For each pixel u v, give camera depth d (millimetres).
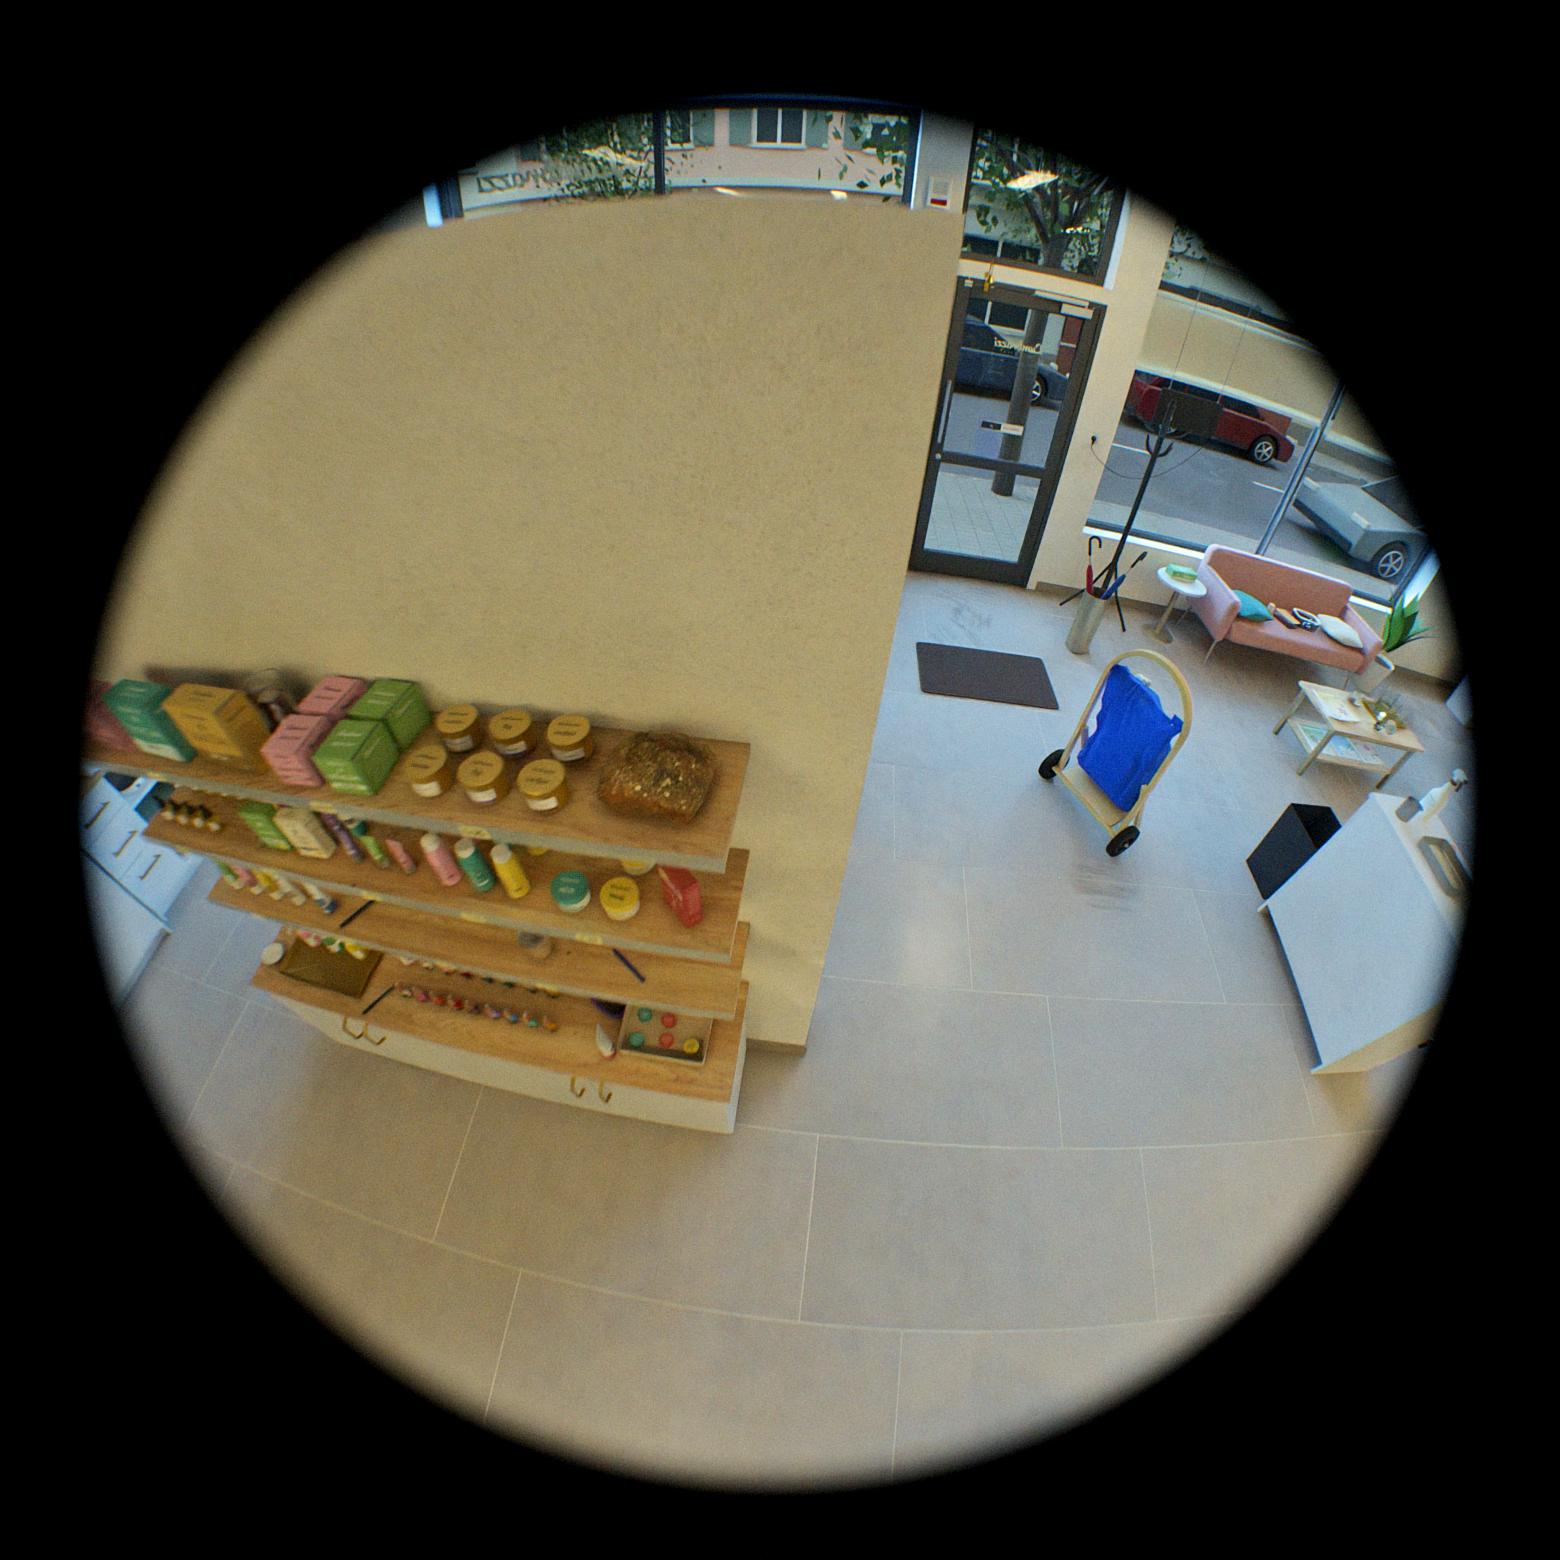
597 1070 1494
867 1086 2071
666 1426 1308
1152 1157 1862
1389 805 1898
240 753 874
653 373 591
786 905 1376
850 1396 1386
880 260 482
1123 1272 1600
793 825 1155
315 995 1545
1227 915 2585
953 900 2624
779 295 519
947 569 4610
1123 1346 1436
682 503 709
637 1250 1662
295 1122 1786
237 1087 1828
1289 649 3755
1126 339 3105
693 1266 1641
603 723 1012
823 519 706
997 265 2939
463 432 651
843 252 480
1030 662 3873
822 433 626
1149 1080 2064
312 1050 1980
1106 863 2785
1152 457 3367
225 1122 1730
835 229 464
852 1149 1918
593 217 467
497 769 873
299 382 594
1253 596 4045
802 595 790
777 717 958
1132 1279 1581
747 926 1445
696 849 856
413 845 1191
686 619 839
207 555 802
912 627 4089
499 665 939
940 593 4445
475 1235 1635
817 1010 2266
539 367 590
